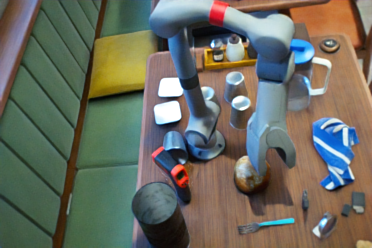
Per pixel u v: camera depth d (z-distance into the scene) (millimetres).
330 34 1417
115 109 1744
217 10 801
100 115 1735
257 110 902
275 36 775
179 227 934
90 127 1702
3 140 1219
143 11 2132
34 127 1381
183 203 1108
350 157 1103
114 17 2143
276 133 888
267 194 1086
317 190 1071
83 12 1925
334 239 986
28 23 1414
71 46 1745
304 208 996
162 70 1434
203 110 1072
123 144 1621
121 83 1720
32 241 1253
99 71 1751
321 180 1086
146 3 2172
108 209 1454
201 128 1084
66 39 1713
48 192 1391
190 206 1099
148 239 958
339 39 1396
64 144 1541
